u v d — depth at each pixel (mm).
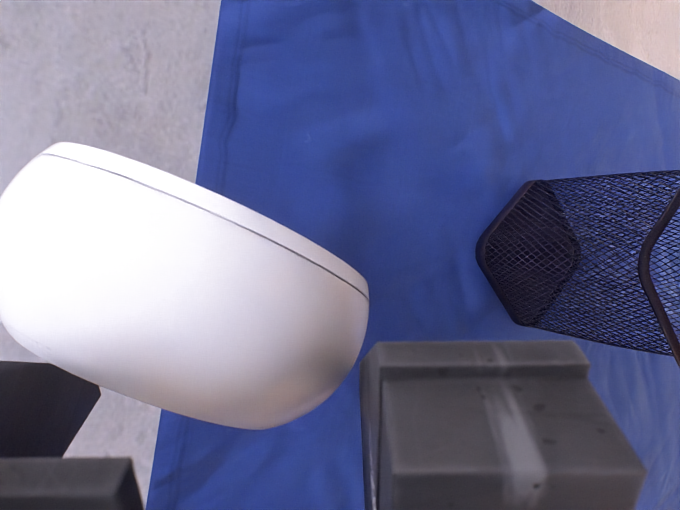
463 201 304
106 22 201
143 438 219
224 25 224
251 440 244
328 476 268
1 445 114
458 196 302
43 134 192
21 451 121
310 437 260
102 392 209
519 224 321
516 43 318
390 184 276
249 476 244
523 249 325
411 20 275
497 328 327
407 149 280
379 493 74
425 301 294
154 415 220
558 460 53
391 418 59
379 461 71
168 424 223
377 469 72
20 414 121
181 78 217
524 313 330
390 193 276
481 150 309
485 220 315
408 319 288
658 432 439
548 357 65
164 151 215
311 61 246
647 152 401
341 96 256
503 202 322
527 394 62
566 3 341
